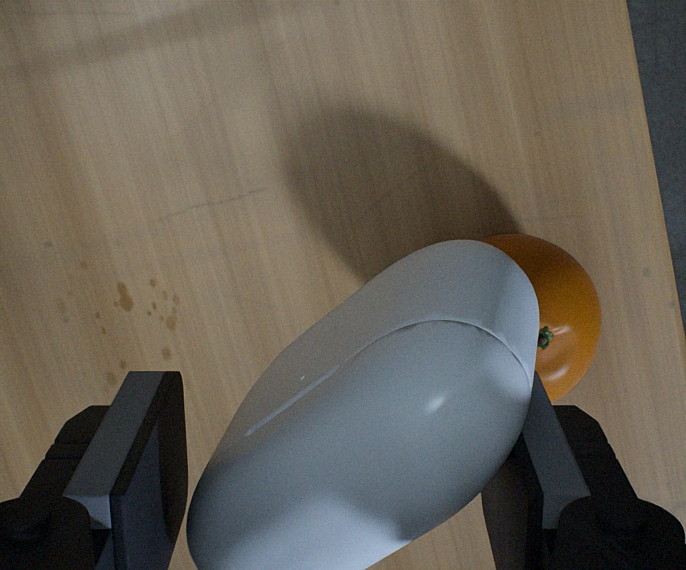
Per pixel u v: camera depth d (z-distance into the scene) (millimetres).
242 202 314
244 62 303
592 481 118
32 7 297
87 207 313
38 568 92
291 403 129
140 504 115
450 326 117
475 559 348
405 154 311
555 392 285
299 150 310
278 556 122
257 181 312
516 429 116
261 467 121
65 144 308
